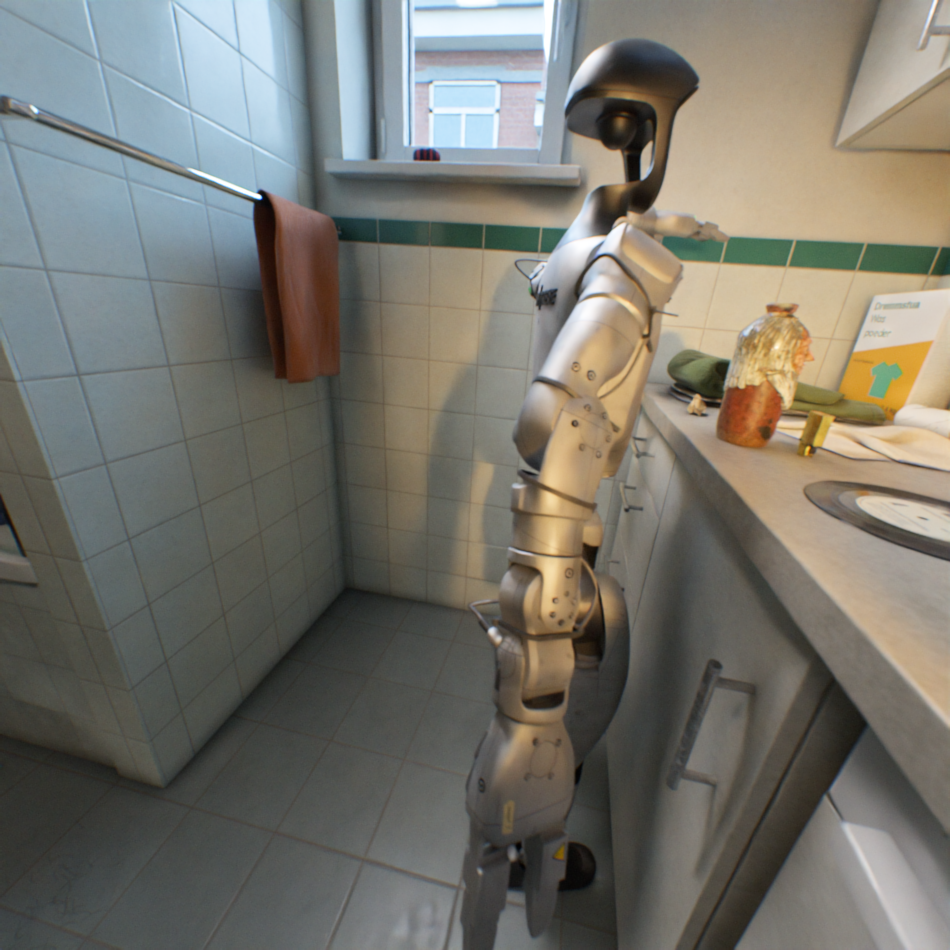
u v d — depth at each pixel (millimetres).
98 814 841
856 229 917
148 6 657
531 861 317
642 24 864
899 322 837
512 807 283
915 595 243
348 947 694
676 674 559
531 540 305
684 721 508
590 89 415
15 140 530
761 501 364
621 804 751
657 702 625
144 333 720
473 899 280
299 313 927
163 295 743
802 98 858
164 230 729
